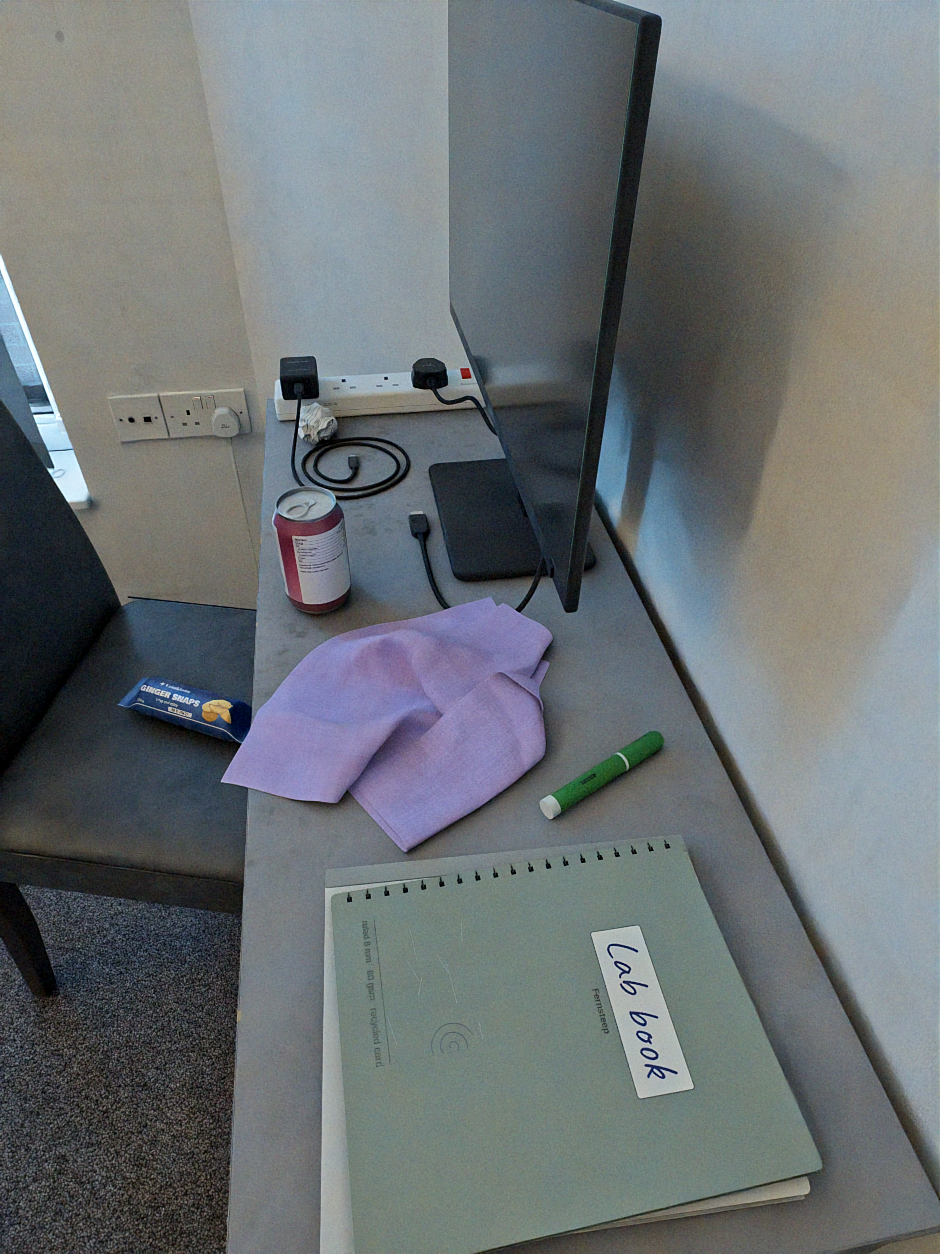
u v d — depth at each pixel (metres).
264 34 1.013
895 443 0.432
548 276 0.543
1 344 1.335
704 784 0.632
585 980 0.493
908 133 0.400
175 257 1.237
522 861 0.563
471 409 1.091
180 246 1.227
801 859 0.574
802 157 0.489
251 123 1.097
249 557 1.646
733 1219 0.423
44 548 1.039
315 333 1.269
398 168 1.042
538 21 0.505
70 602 1.089
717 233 0.604
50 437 1.576
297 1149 0.443
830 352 0.481
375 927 0.517
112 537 1.560
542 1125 0.434
